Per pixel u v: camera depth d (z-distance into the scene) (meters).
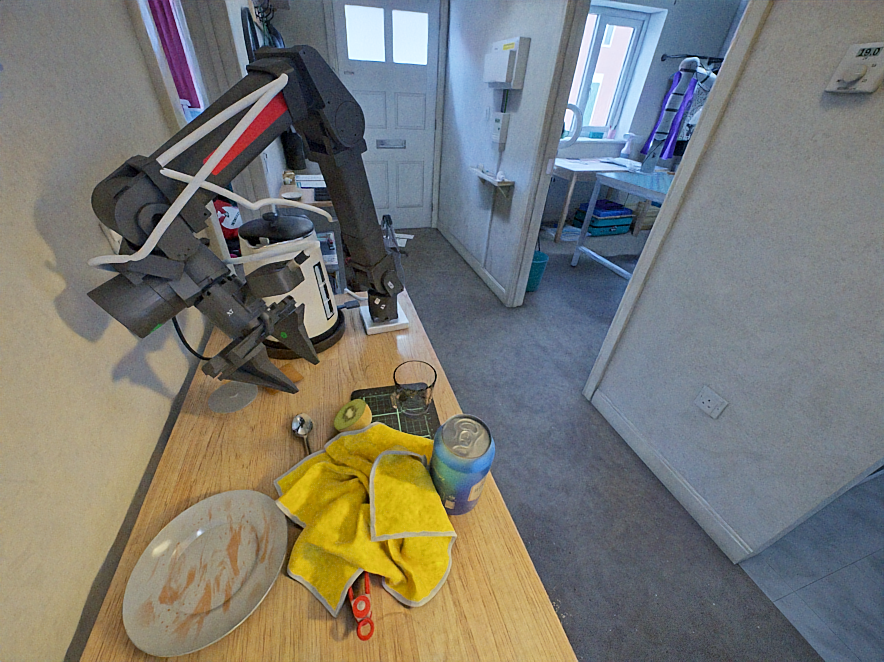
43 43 0.367
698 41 3.627
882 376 0.802
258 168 1.542
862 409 0.841
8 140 0.310
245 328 0.398
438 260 3.191
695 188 1.152
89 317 0.381
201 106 2.950
